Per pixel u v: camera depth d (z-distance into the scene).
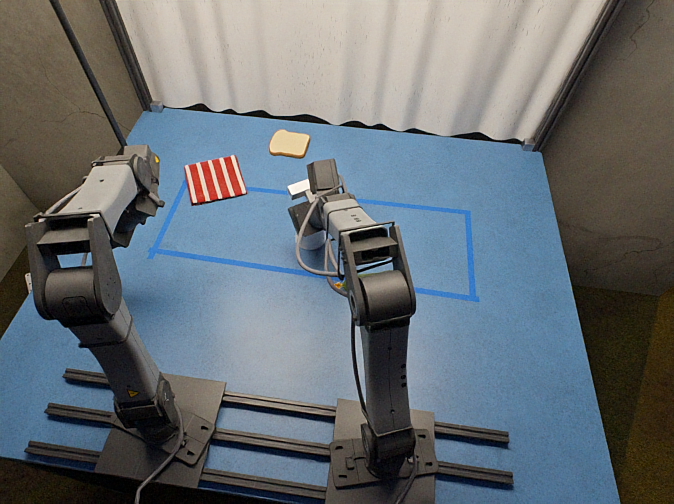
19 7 1.308
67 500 1.514
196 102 1.405
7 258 2.047
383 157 1.276
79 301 0.510
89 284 0.511
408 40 1.126
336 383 0.879
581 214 1.686
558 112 1.191
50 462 0.784
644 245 1.780
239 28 1.163
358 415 0.817
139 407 0.677
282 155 1.268
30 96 1.589
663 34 1.117
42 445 0.781
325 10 1.104
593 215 1.681
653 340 1.916
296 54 1.211
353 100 1.309
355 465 0.758
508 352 0.926
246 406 0.847
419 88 1.239
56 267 0.546
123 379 0.645
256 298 0.990
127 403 0.683
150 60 1.276
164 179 1.205
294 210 0.920
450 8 1.055
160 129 1.330
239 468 0.784
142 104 1.358
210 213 1.136
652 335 1.930
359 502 0.734
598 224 1.718
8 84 1.558
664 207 1.597
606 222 1.702
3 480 1.546
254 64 1.261
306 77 1.278
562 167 1.512
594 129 1.372
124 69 1.436
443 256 1.070
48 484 1.541
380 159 1.271
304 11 1.115
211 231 1.101
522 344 0.937
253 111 1.502
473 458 0.802
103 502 1.512
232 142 1.301
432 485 0.751
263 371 0.890
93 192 0.604
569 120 1.358
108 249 0.545
